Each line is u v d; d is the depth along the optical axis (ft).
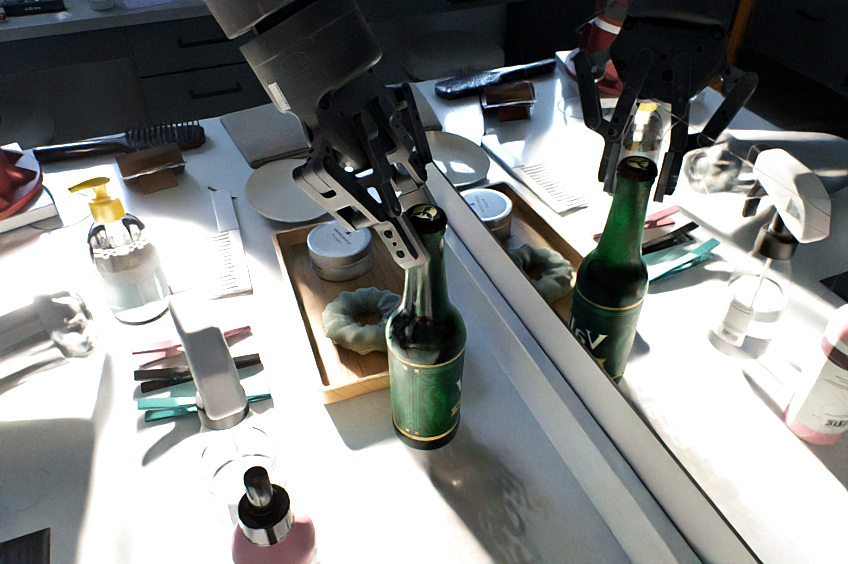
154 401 2.005
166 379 2.102
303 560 1.278
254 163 3.083
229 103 6.543
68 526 1.765
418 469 1.898
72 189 2.010
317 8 1.255
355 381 2.047
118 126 8.339
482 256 2.236
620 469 1.668
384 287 2.466
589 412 1.812
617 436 1.705
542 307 1.917
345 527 1.765
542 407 1.960
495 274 2.173
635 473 1.668
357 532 1.754
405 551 1.715
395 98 1.577
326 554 1.709
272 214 2.807
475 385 2.131
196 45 5.981
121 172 2.915
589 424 1.772
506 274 2.092
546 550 1.718
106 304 2.413
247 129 3.250
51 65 5.759
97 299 2.433
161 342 2.206
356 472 1.890
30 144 6.053
